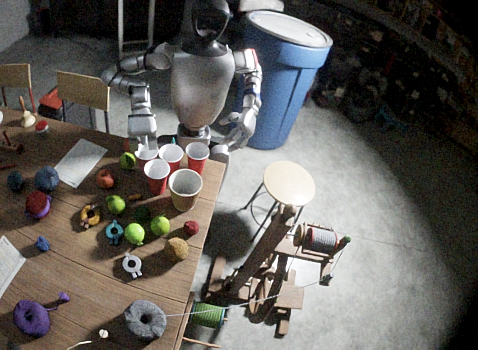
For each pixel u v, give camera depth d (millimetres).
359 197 2011
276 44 1456
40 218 732
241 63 833
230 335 1256
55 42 3176
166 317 647
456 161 2795
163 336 610
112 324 604
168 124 2227
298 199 1339
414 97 2897
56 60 2802
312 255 804
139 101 766
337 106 2864
